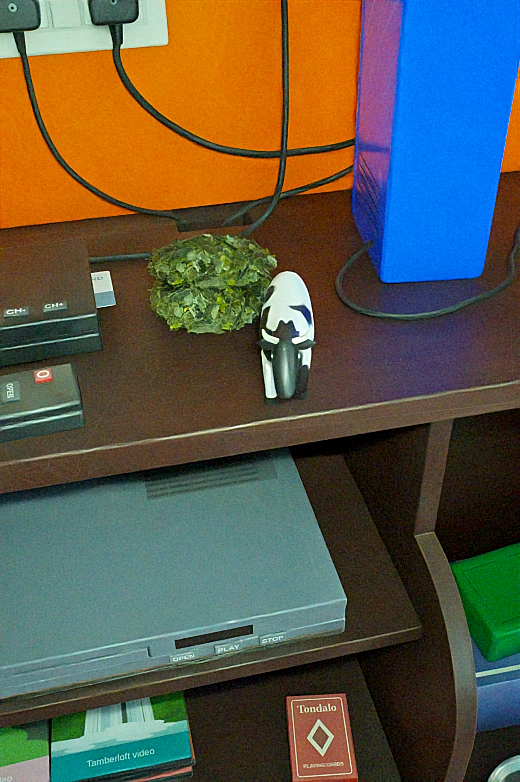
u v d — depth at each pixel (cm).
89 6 57.9
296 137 71.2
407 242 57.7
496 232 67.1
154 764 71.4
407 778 71.9
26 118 65.0
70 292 53.4
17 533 63.6
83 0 59.6
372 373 50.4
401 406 48.3
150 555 61.3
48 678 55.0
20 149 66.4
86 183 66.5
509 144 76.5
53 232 69.5
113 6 58.1
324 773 72.5
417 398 48.3
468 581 100.0
